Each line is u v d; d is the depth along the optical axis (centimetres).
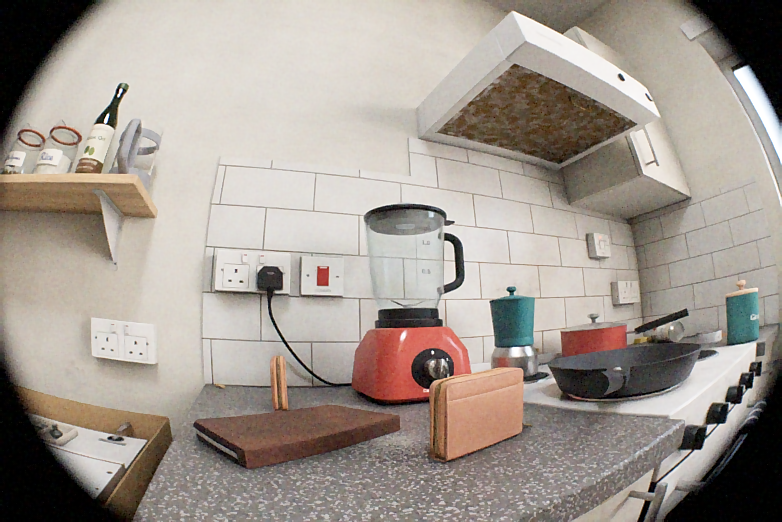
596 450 23.3
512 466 23.6
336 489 20.7
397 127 94.4
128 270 61.7
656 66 104.5
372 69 97.0
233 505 15.9
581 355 58.7
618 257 117.5
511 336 69.2
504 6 137.8
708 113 86.5
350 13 101.1
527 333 69.3
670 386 35.0
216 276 65.6
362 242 82.2
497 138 95.8
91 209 57.2
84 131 61.7
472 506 17.2
